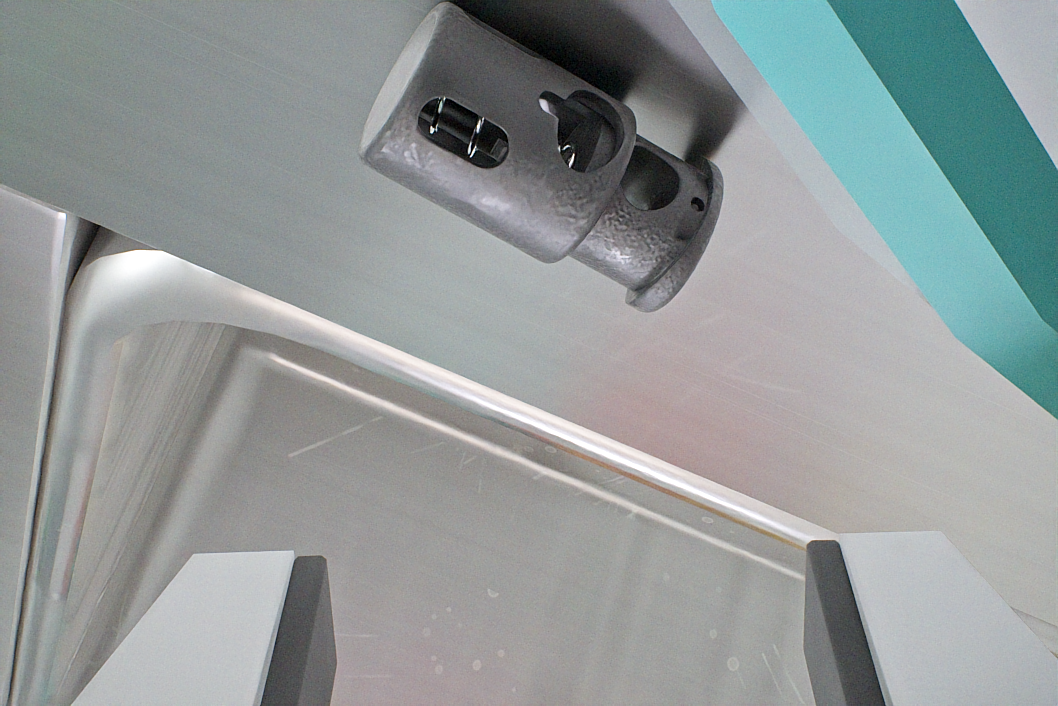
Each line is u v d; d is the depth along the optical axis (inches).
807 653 4.28
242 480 25.20
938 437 8.67
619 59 6.96
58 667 17.25
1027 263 3.06
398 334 9.37
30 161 8.94
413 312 9.12
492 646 25.29
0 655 16.96
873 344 8.15
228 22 7.49
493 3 6.89
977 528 9.33
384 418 26.25
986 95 2.87
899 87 2.76
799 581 27.13
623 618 26.06
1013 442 8.51
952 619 3.87
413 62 6.73
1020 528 9.20
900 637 3.81
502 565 25.84
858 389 8.51
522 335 9.00
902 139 2.83
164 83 8.01
